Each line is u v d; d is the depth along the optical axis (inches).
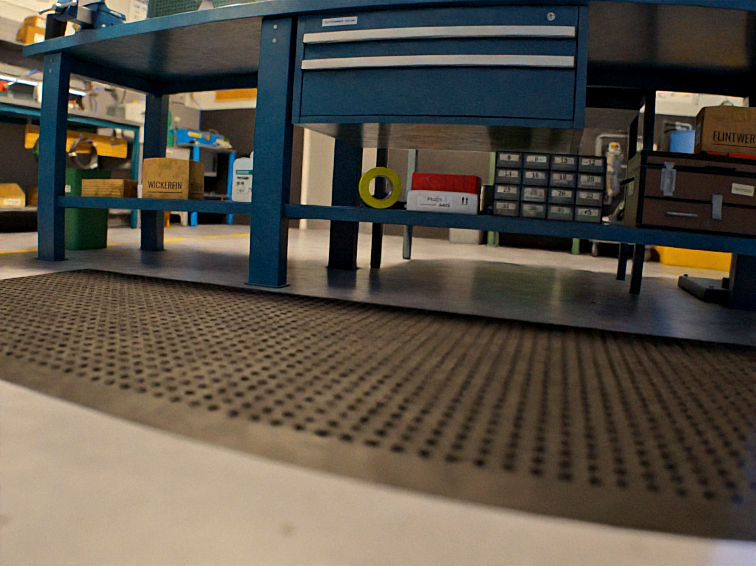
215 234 160.80
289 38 61.74
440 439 23.87
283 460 21.56
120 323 41.36
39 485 17.44
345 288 69.11
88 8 71.42
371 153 205.93
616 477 20.46
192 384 28.82
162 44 73.13
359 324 46.77
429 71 56.98
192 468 20.28
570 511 18.34
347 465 21.35
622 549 16.06
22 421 22.47
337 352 37.85
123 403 25.60
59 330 37.54
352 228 88.44
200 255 98.93
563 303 67.11
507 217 56.92
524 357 38.82
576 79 52.09
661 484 19.76
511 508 18.65
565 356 39.64
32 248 96.34
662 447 23.77
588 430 25.32
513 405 28.68
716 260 146.42
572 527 17.48
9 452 19.44
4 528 14.57
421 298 64.76
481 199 179.18
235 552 15.29
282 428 24.06
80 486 17.85
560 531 17.24
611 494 19.18
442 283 79.32
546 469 21.15
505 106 54.86
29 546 13.97
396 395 29.48
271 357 35.59
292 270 84.30
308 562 15.15
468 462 21.68
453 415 26.89
